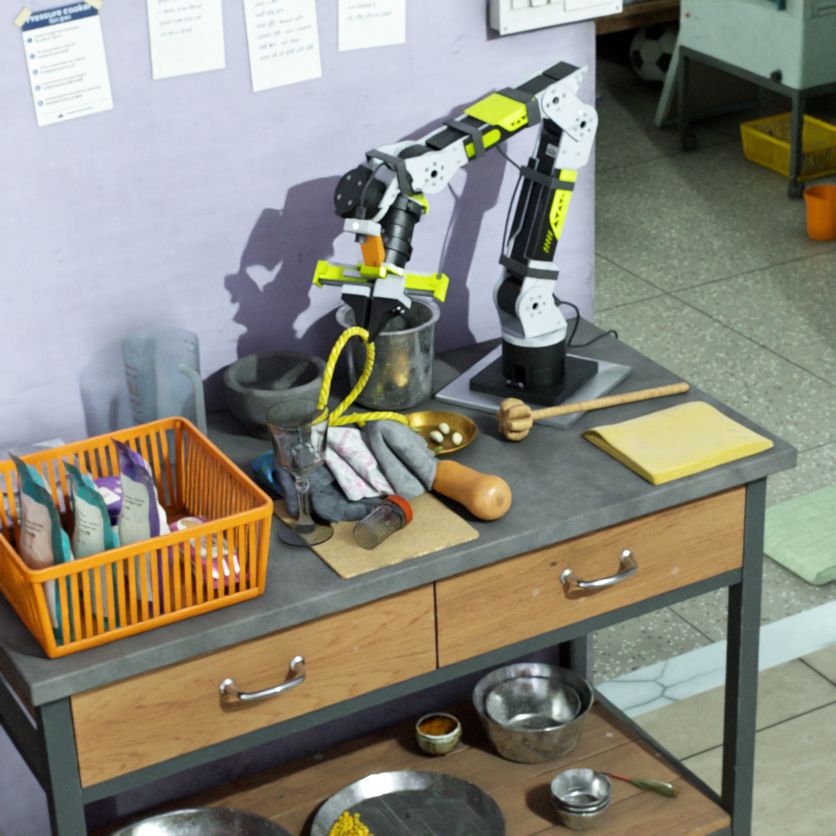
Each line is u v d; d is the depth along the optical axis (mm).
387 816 3105
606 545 2737
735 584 2910
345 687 2609
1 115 2646
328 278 2752
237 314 2928
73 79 2674
